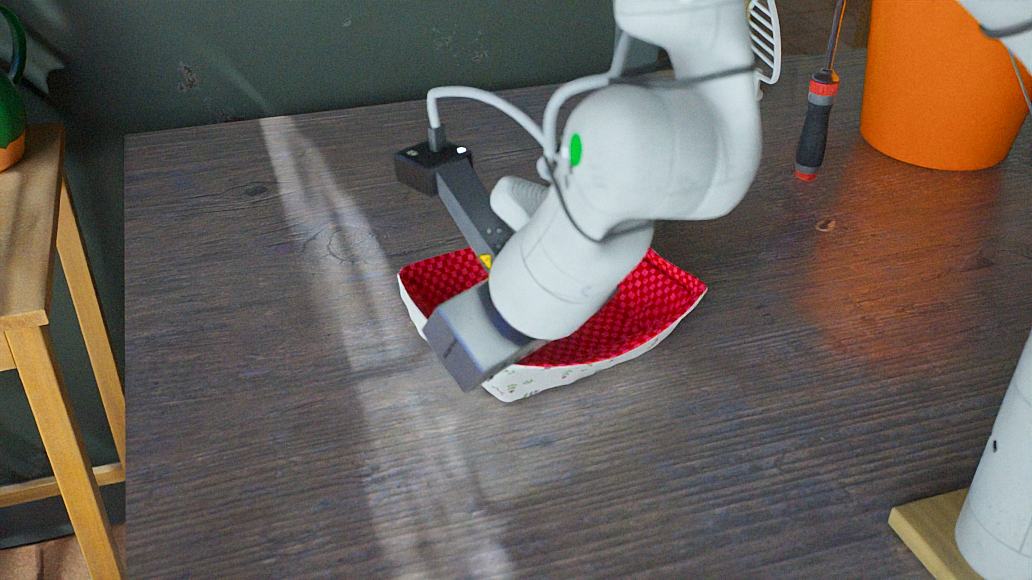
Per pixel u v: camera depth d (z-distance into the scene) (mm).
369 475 765
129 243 1047
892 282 1004
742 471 775
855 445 801
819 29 3865
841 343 917
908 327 939
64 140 1249
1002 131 1181
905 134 1207
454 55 1417
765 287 993
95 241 1400
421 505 740
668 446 797
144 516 727
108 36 1254
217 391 847
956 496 731
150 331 917
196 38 1290
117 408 1484
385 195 1144
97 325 1398
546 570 690
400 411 828
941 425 823
